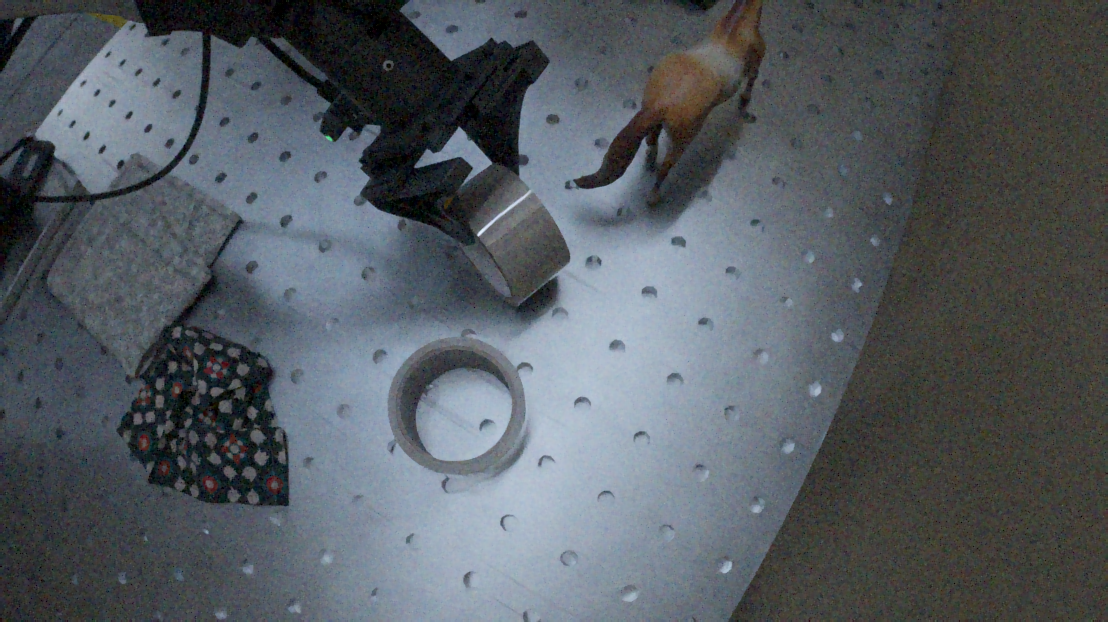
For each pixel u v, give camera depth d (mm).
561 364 478
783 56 589
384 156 363
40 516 429
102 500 438
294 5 281
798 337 481
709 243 509
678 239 517
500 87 336
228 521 437
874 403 381
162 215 518
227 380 444
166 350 485
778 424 459
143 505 439
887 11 611
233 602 415
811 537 358
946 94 541
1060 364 178
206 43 358
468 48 584
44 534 423
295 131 557
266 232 521
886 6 614
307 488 447
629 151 440
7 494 434
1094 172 193
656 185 488
